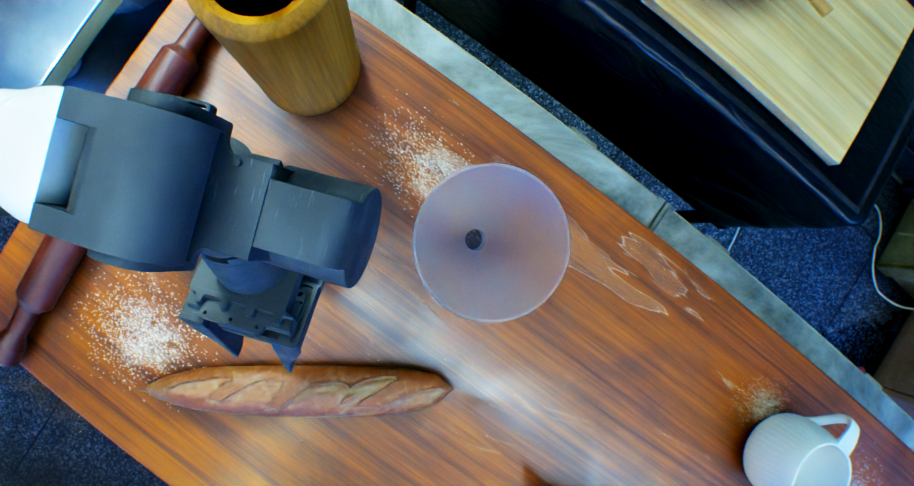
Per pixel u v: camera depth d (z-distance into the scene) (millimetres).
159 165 237
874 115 535
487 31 768
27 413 1445
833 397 590
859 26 516
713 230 1415
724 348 594
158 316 605
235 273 358
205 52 607
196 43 576
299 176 305
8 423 1446
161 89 565
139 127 232
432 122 602
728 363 593
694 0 520
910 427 655
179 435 604
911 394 1242
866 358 1403
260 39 356
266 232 280
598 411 596
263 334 392
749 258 1413
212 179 287
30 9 621
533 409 597
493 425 598
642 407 595
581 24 580
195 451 603
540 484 596
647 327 596
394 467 599
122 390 606
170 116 236
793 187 558
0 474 1445
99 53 983
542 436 597
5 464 1445
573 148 668
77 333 607
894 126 534
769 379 592
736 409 593
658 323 596
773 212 634
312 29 373
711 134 593
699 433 593
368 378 571
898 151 535
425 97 602
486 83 670
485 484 597
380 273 601
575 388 597
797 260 1410
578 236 598
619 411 595
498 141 600
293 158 604
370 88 603
